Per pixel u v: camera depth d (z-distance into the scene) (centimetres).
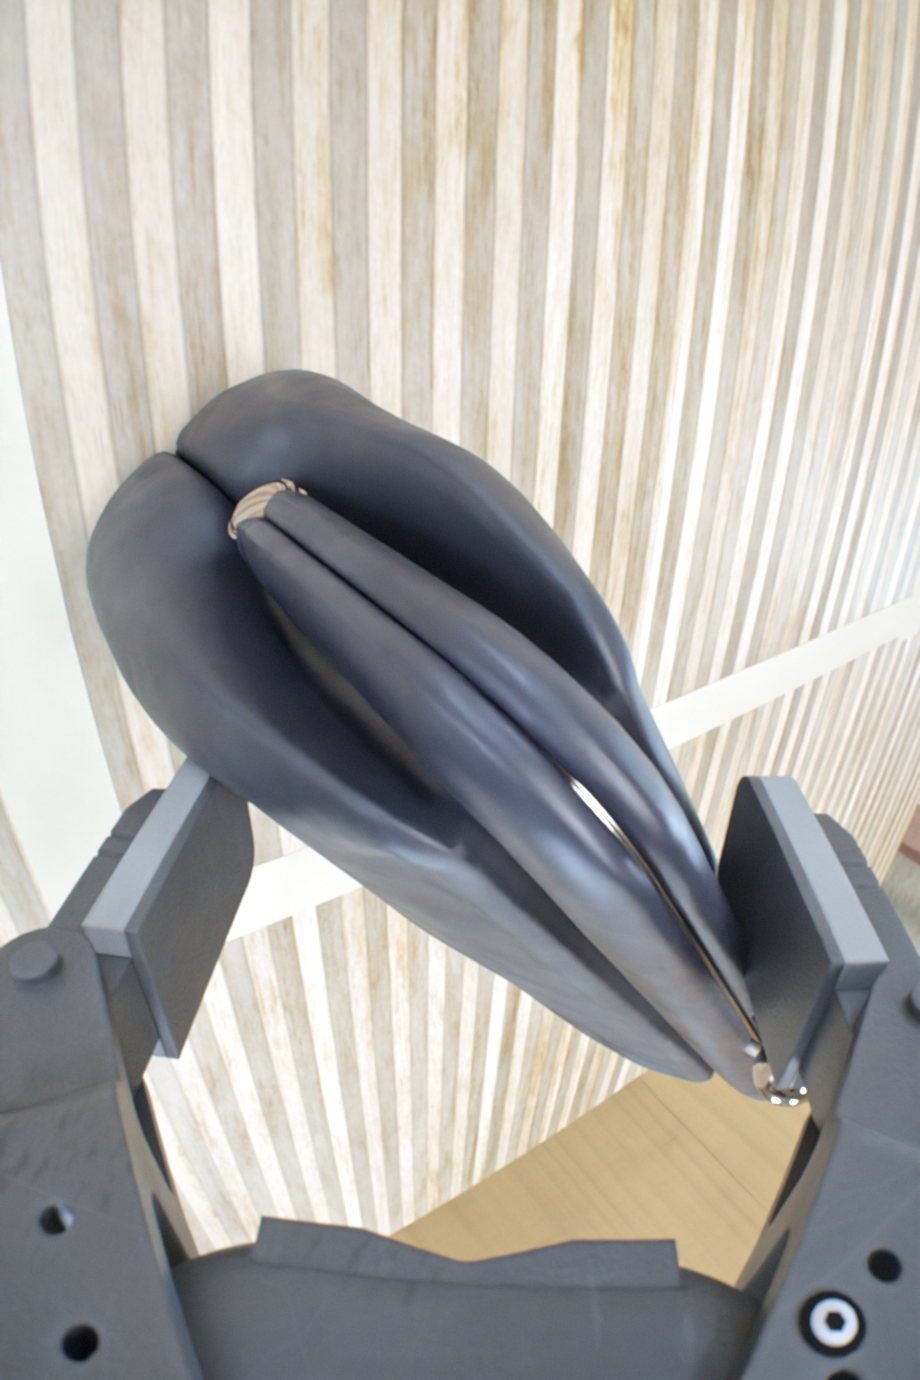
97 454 13.4
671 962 7.9
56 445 12.9
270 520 9.7
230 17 10.9
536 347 17.6
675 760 29.7
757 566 27.0
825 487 27.4
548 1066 37.2
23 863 16.2
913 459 30.7
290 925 21.9
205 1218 27.0
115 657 10.6
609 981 10.9
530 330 17.3
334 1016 25.1
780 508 26.2
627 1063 43.8
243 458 11.4
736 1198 75.1
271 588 9.4
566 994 12.4
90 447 13.3
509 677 6.3
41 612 14.1
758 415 23.3
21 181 10.5
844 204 21.2
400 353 15.8
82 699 15.3
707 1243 71.1
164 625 9.3
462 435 17.7
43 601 14.0
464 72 13.5
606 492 21.1
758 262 20.3
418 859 7.5
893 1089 5.6
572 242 16.8
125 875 8.3
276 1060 24.5
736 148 18.0
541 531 8.3
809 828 9.0
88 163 11.0
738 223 19.2
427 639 6.9
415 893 9.4
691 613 25.9
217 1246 28.6
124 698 15.9
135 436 13.6
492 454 18.4
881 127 20.6
